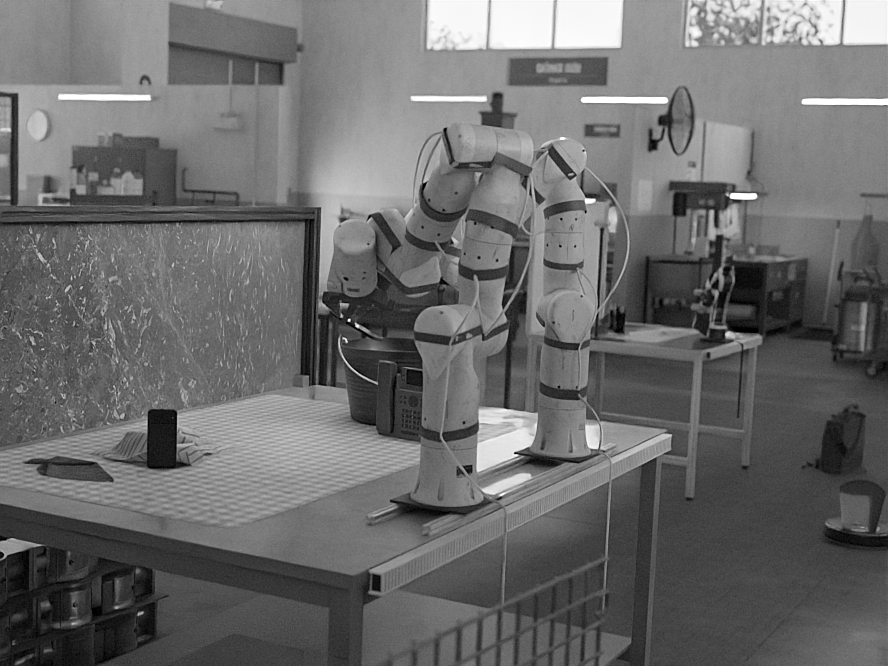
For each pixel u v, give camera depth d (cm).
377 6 1892.5
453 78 1842.7
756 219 1653.3
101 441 346.8
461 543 271.2
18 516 277.8
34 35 1505.5
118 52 1521.2
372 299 324.2
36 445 338.6
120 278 369.1
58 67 1541.9
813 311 1628.0
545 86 1775.5
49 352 347.3
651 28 1699.8
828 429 773.5
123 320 371.7
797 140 1621.5
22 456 325.2
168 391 391.9
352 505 290.5
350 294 318.1
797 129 1620.5
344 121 1934.1
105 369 366.9
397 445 357.4
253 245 423.1
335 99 1938.7
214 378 411.1
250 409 402.7
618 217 1306.8
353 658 244.1
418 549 259.1
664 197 1384.6
